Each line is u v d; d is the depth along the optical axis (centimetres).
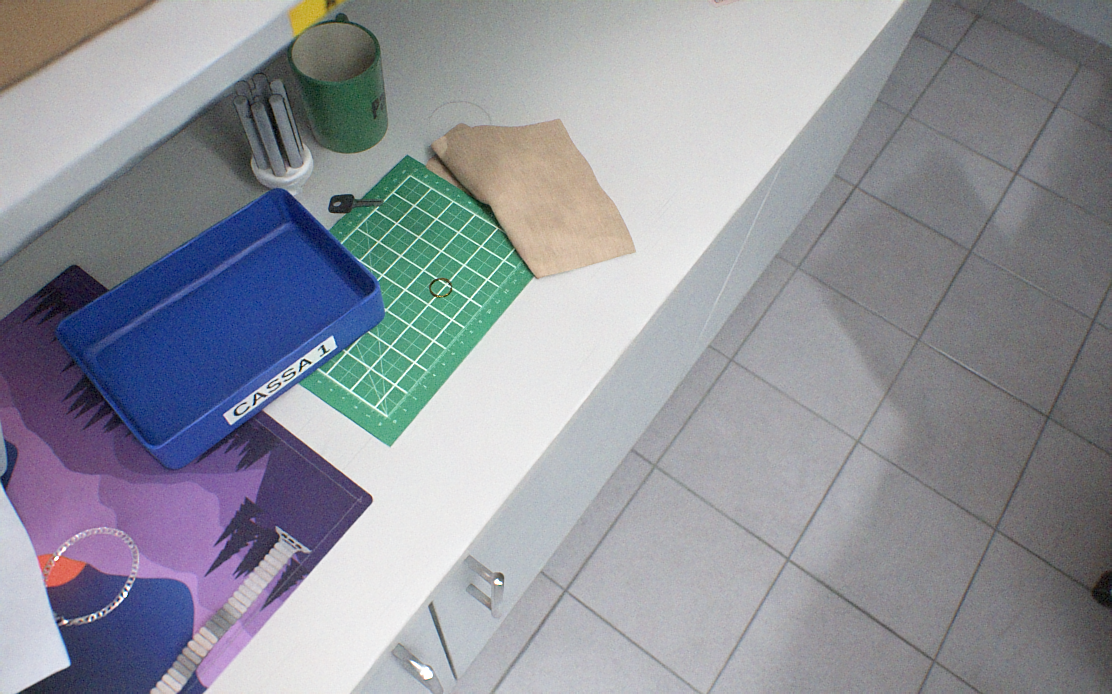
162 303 68.5
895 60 151.0
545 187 75.6
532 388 67.9
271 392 63.8
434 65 84.6
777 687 143.0
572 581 149.5
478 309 70.8
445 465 64.3
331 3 38.4
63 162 31.5
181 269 67.6
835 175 199.4
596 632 145.4
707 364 172.3
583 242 73.6
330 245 68.9
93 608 57.4
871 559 154.8
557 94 83.7
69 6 32.9
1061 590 154.3
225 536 60.4
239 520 61.0
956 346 178.3
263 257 71.5
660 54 87.4
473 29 87.4
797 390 170.8
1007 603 152.5
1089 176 204.3
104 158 32.7
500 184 74.4
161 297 68.2
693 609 148.3
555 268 72.3
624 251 74.5
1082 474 165.8
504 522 81.7
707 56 87.7
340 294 70.2
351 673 56.8
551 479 91.6
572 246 73.2
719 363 172.6
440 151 76.8
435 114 81.4
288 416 65.4
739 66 87.3
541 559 132.3
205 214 74.0
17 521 59.1
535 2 90.0
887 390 172.3
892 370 174.5
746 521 156.8
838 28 91.1
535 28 88.1
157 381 65.4
